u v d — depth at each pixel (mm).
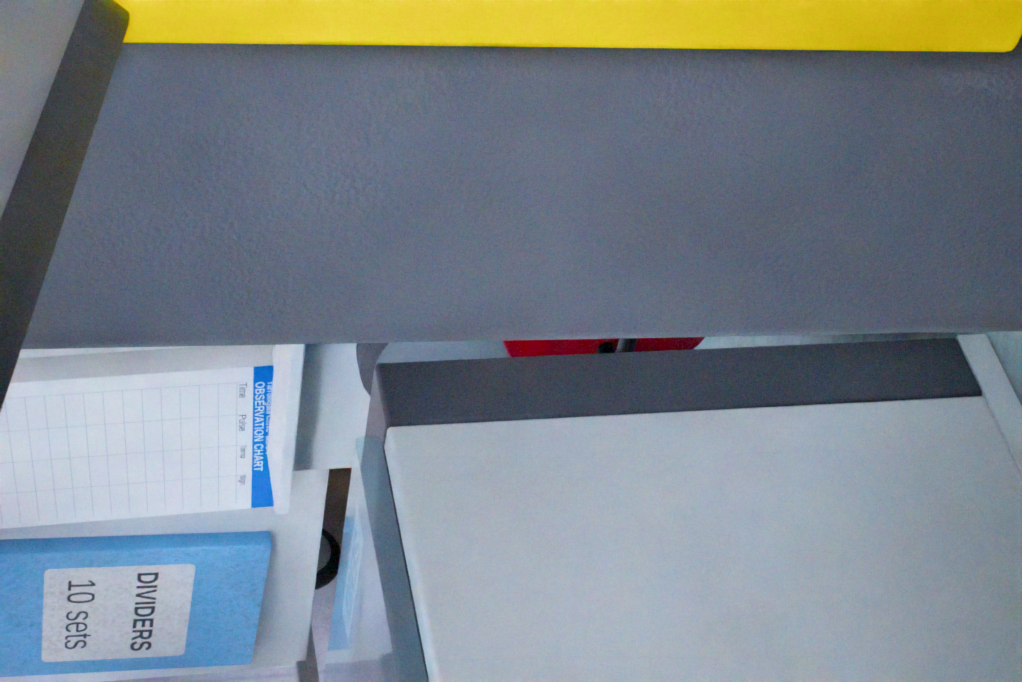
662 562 620
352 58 287
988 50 240
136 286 314
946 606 624
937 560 637
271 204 305
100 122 286
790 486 651
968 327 364
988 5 234
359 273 321
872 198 331
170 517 1875
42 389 1657
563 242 325
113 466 1753
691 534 630
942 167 328
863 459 665
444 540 614
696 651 598
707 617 607
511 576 608
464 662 582
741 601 614
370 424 678
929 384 695
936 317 359
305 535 1939
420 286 326
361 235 315
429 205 312
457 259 323
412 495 625
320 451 1380
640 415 664
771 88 307
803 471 657
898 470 663
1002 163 331
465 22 221
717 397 676
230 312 322
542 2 221
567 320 340
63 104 54
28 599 1899
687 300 342
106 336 321
